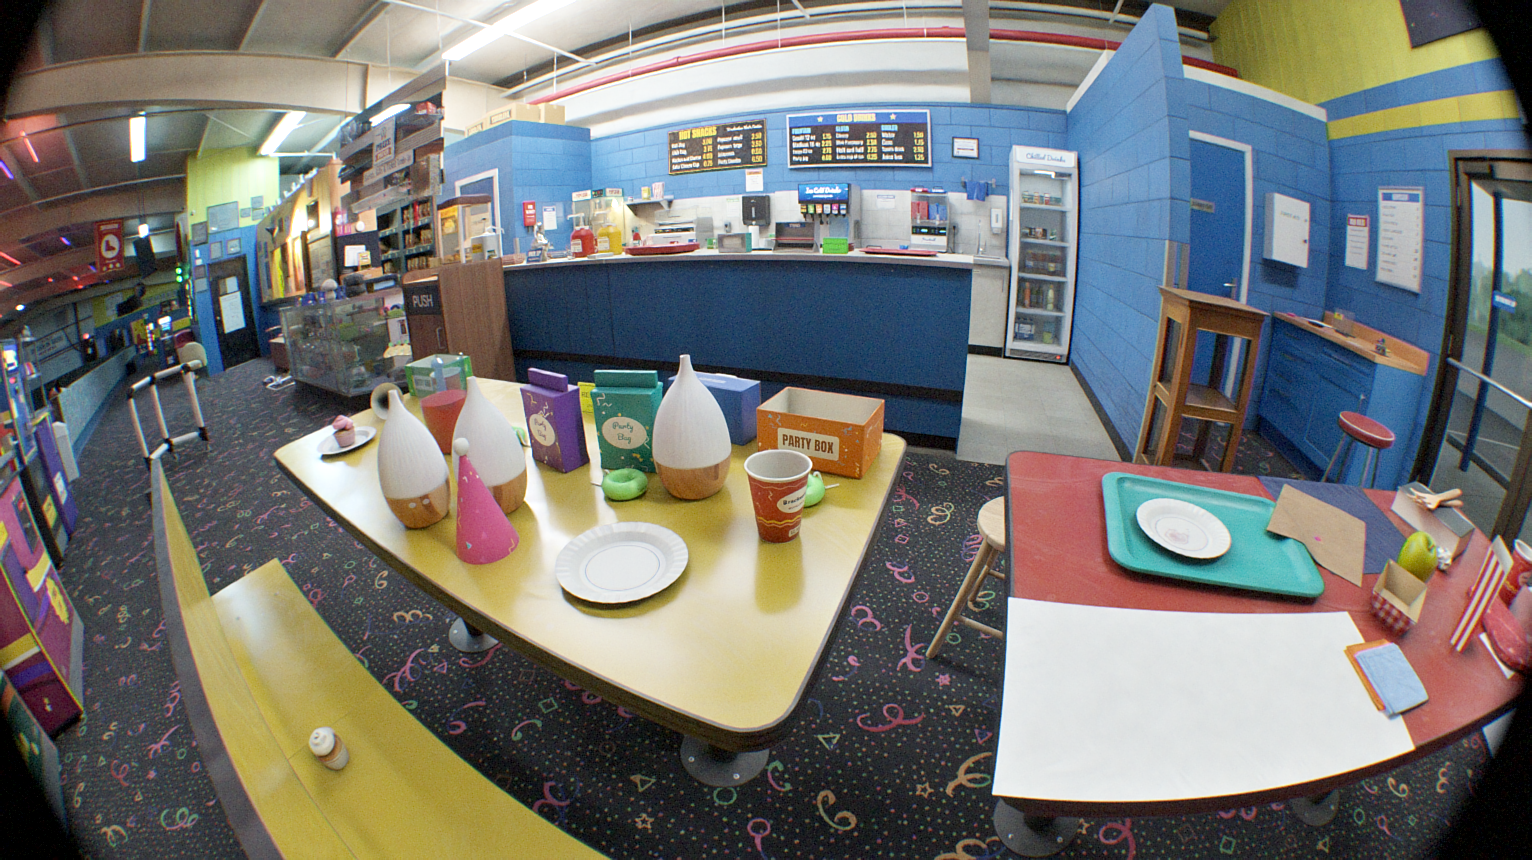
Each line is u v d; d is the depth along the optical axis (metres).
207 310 5.352
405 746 0.570
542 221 5.632
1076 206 3.701
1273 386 2.308
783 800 0.929
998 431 2.876
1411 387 1.042
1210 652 0.383
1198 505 0.667
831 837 0.826
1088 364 3.425
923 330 2.479
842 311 2.618
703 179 5.701
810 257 2.561
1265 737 0.248
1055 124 4.008
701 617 0.562
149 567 1.179
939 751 1.018
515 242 5.320
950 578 1.675
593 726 1.122
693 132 5.537
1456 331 0.679
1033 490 0.794
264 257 6.015
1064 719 0.369
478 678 1.226
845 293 2.581
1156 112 1.715
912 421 2.648
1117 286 2.688
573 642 0.513
